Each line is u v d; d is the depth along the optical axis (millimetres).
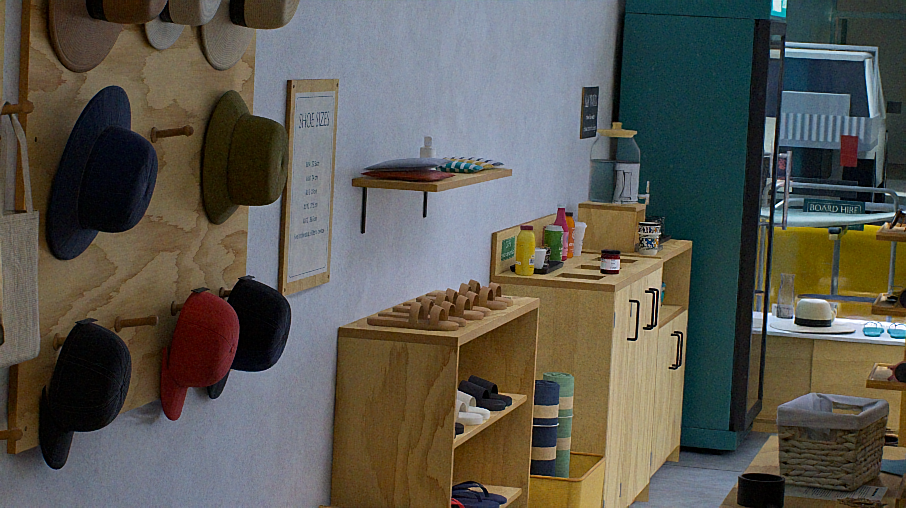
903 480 4229
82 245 4269
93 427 4188
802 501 4141
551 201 8602
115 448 4595
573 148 8938
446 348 5965
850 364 10217
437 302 6319
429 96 6766
